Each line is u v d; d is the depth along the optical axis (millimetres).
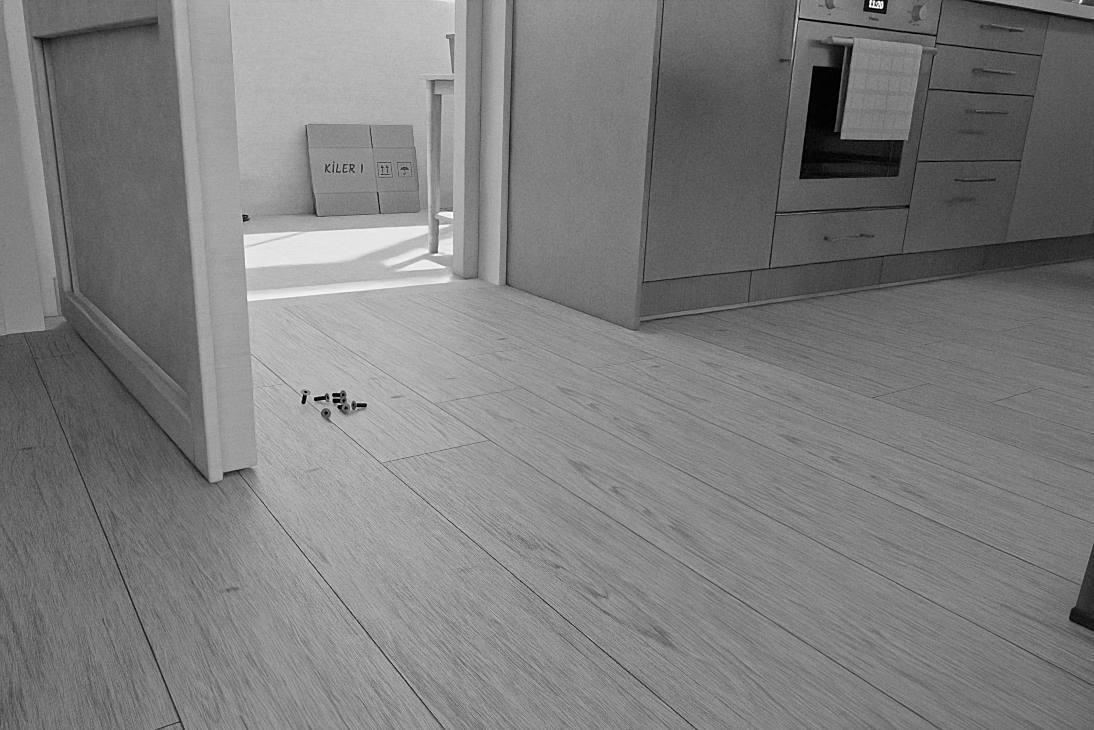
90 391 1577
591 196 2209
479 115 2550
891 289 2773
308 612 937
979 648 922
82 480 1225
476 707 802
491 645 894
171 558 1033
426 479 1272
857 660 893
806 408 1639
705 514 1199
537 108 2352
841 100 2294
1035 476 1370
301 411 1520
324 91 3847
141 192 1406
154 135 1295
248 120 3698
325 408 1492
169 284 1352
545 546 1096
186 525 1112
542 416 1543
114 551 1043
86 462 1283
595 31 2110
